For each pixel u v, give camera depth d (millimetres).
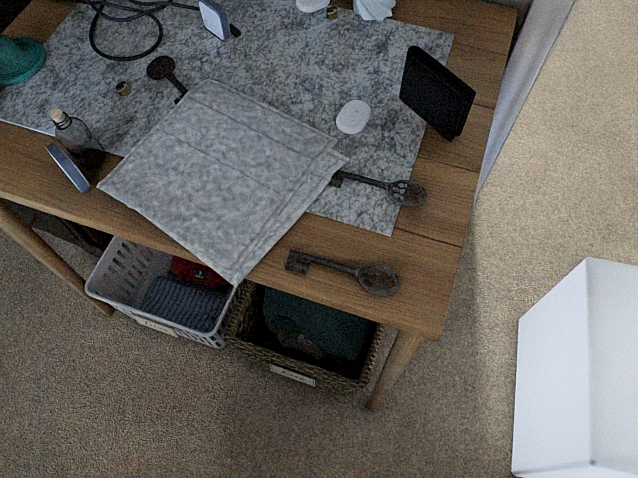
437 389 1253
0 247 1442
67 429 1206
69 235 1292
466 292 1375
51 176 662
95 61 760
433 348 1302
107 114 709
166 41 780
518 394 1214
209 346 1305
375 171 661
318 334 1116
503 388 1253
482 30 795
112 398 1242
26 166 670
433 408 1231
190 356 1292
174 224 606
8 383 1258
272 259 604
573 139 1627
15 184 657
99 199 645
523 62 908
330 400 1241
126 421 1216
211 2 734
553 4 799
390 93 727
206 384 1259
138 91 730
